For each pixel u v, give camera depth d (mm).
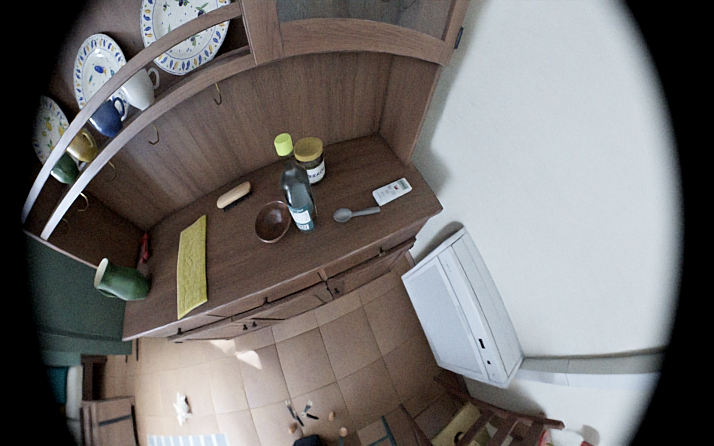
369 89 505
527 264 384
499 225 489
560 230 250
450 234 797
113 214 220
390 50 226
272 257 406
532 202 335
